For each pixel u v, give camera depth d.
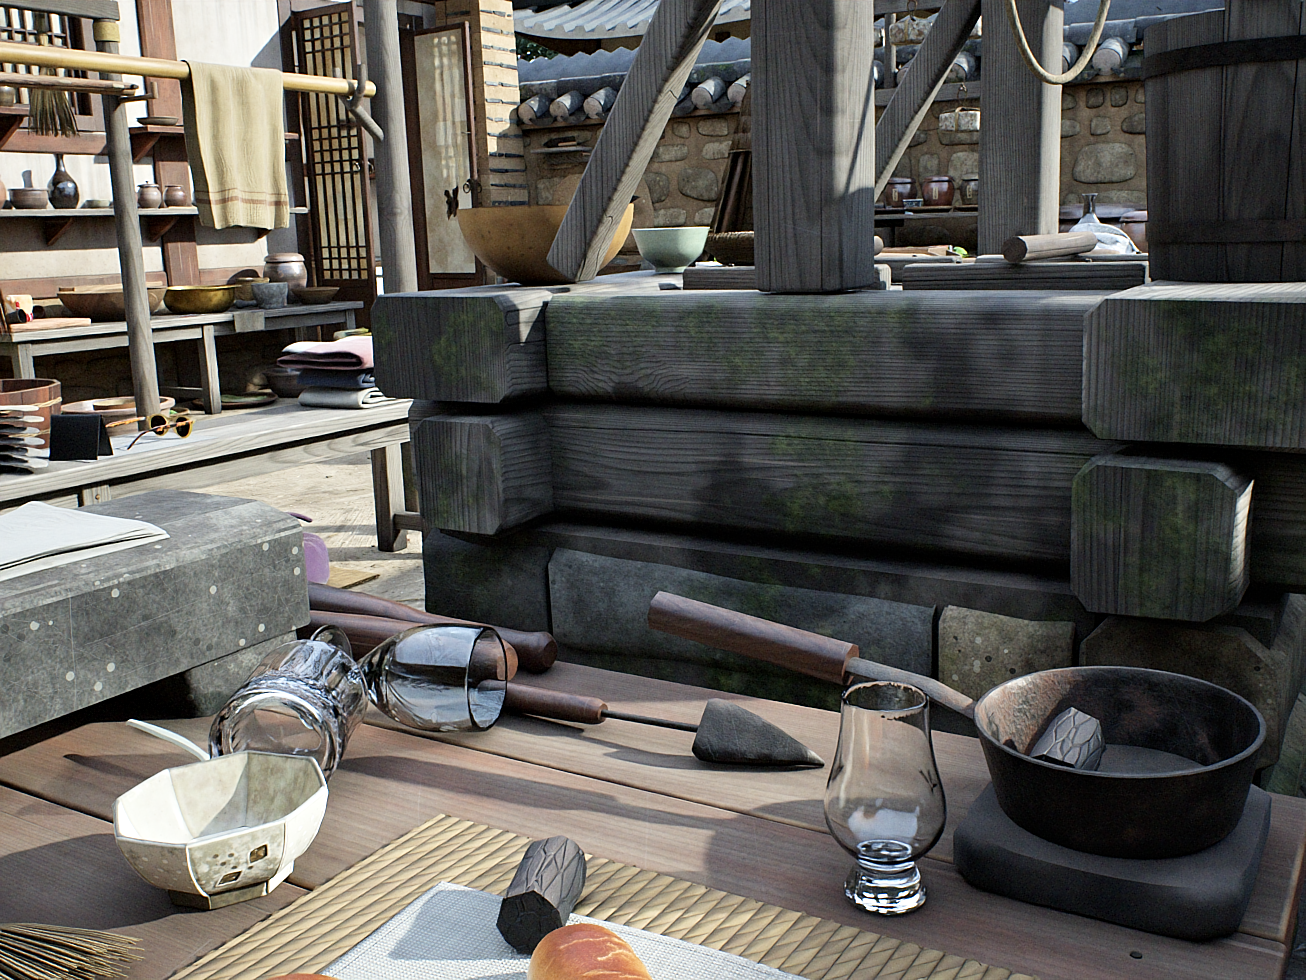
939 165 6.495
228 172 2.798
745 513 1.287
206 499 1.079
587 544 1.371
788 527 1.264
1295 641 1.100
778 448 1.255
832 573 1.223
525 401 1.435
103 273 5.877
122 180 3.829
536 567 1.391
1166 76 1.138
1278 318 0.945
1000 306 1.117
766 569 1.261
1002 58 1.772
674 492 1.328
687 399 1.304
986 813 0.726
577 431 1.379
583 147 7.455
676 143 7.257
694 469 1.309
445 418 1.374
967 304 1.133
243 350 6.562
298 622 1.057
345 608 1.147
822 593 1.232
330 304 6.320
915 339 1.157
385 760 0.897
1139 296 1.003
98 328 5.235
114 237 5.911
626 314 1.315
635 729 0.938
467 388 1.366
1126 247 3.643
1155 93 1.161
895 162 1.934
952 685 1.165
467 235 1.487
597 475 1.378
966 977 0.603
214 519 1.019
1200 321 0.973
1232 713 0.729
